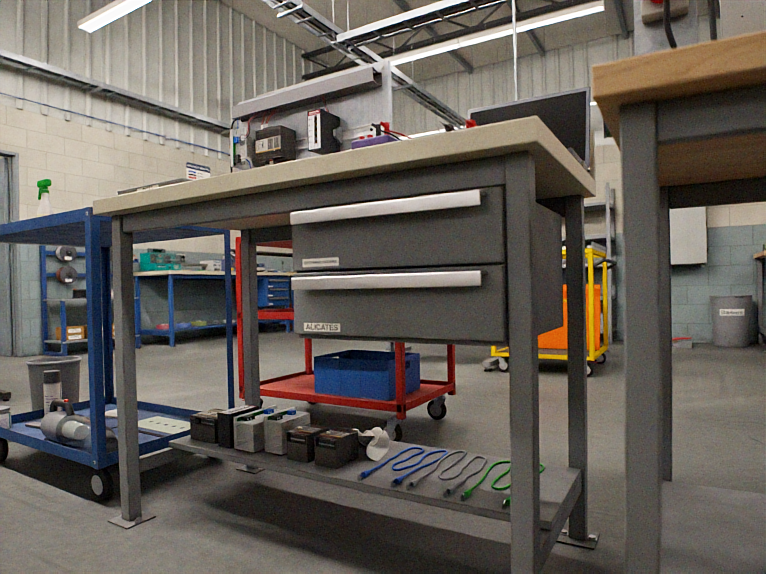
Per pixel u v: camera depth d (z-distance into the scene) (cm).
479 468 127.7
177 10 692.2
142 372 413.3
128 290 142.1
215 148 753.3
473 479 120.5
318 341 636.1
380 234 96.0
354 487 120.7
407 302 93.4
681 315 540.2
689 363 397.8
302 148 168.4
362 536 132.4
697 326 532.7
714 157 88.8
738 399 271.7
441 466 129.9
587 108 127.5
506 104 139.5
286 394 233.3
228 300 195.3
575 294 125.7
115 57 617.9
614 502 148.5
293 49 905.1
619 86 58.3
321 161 99.1
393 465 130.0
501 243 84.3
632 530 62.0
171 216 129.8
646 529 61.2
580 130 127.1
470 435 221.2
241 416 147.4
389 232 95.0
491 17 825.9
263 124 178.1
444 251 89.5
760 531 89.7
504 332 84.6
